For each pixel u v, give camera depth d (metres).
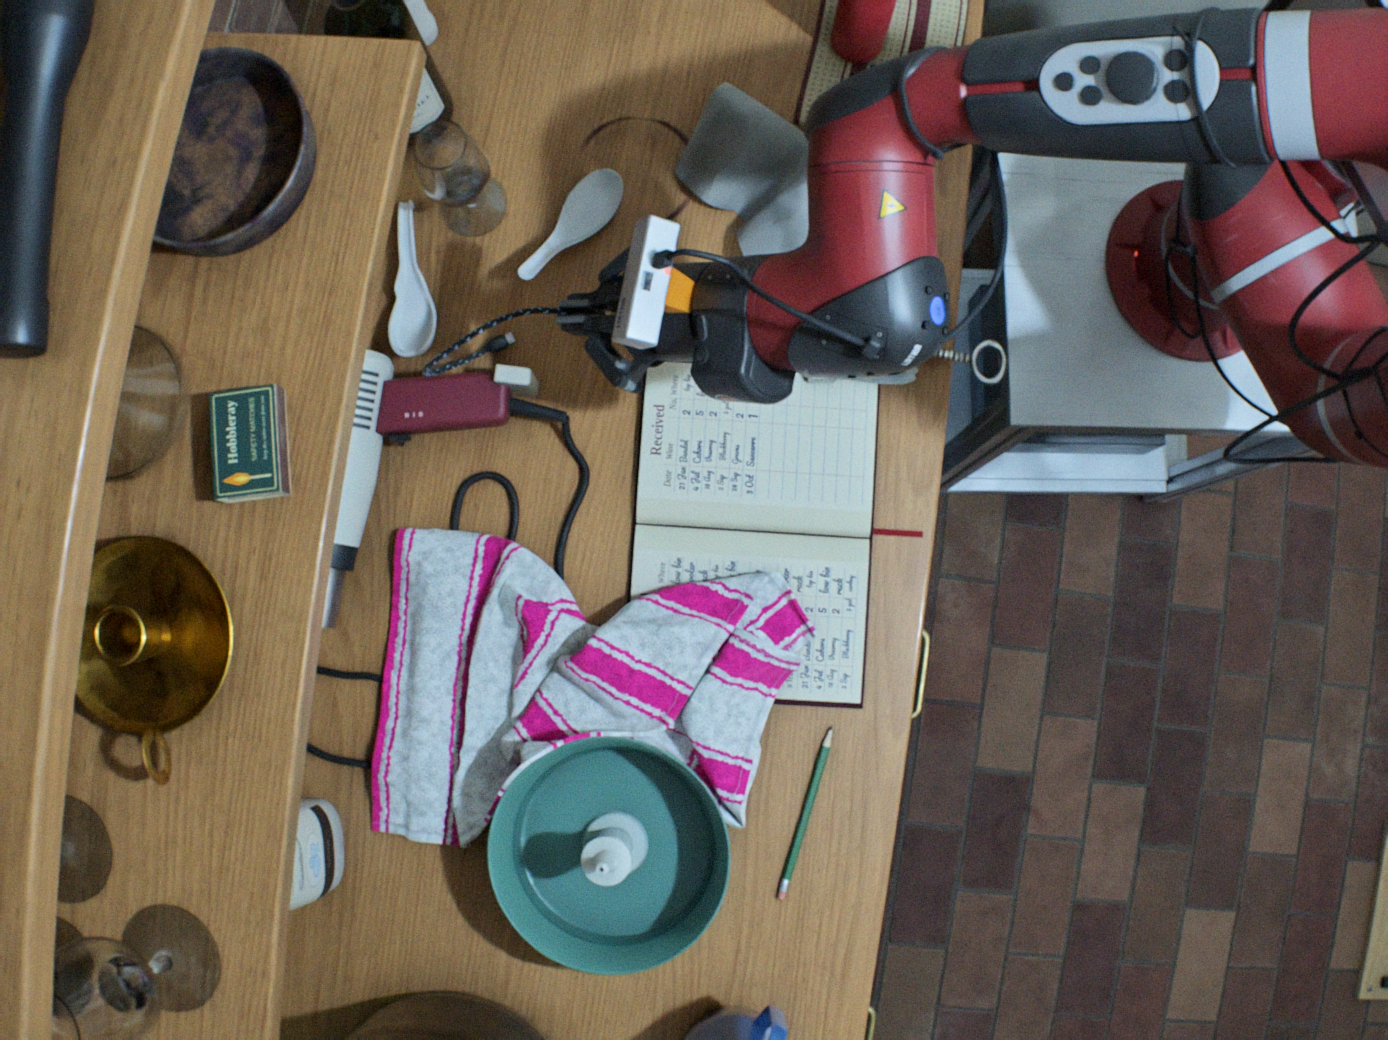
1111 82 0.662
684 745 1.108
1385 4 0.761
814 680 1.107
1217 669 2.015
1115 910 1.973
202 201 0.683
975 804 1.991
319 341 0.679
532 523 1.131
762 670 1.073
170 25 0.406
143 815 0.653
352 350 0.679
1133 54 0.652
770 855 1.102
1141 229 1.307
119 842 0.651
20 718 0.382
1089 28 0.687
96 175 0.400
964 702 2.009
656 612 1.081
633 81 1.174
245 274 0.683
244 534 0.669
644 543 1.120
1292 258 0.927
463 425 1.097
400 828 1.099
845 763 1.110
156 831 0.652
